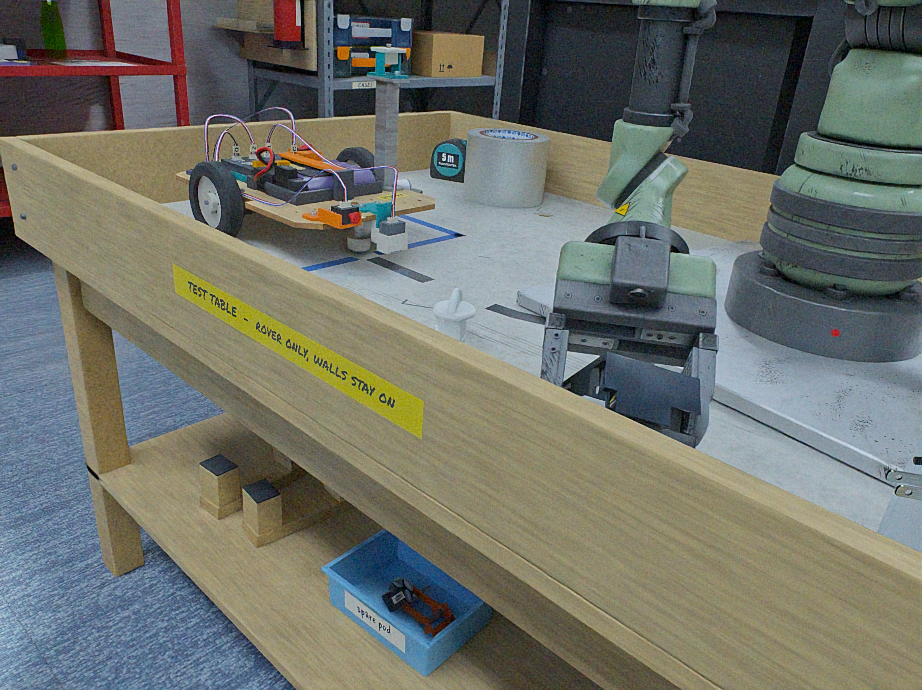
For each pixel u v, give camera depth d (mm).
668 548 334
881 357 629
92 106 2498
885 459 487
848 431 518
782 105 1119
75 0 2355
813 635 295
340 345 472
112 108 2516
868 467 493
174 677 925
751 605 311
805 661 301
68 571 1076
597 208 1136
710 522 315
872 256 614
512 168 1071
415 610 777
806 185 630
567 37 1318
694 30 457
